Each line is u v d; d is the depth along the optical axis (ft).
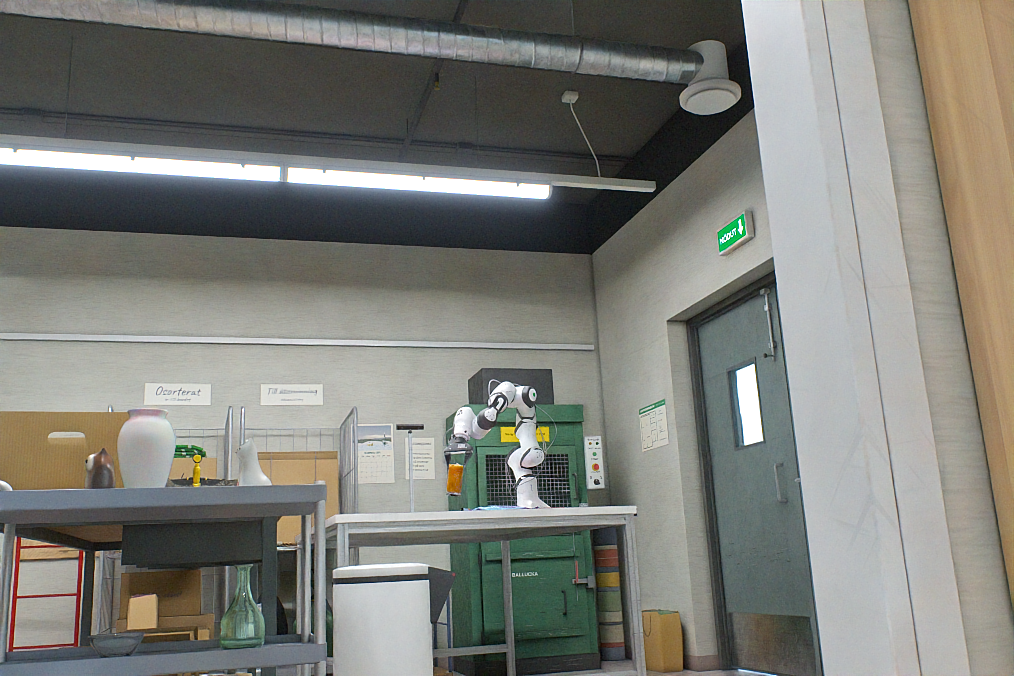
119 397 20.565
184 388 20.980
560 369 23.609
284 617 19.531
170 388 20.897
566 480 21.550
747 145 17.209
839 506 3.315
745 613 18.115
